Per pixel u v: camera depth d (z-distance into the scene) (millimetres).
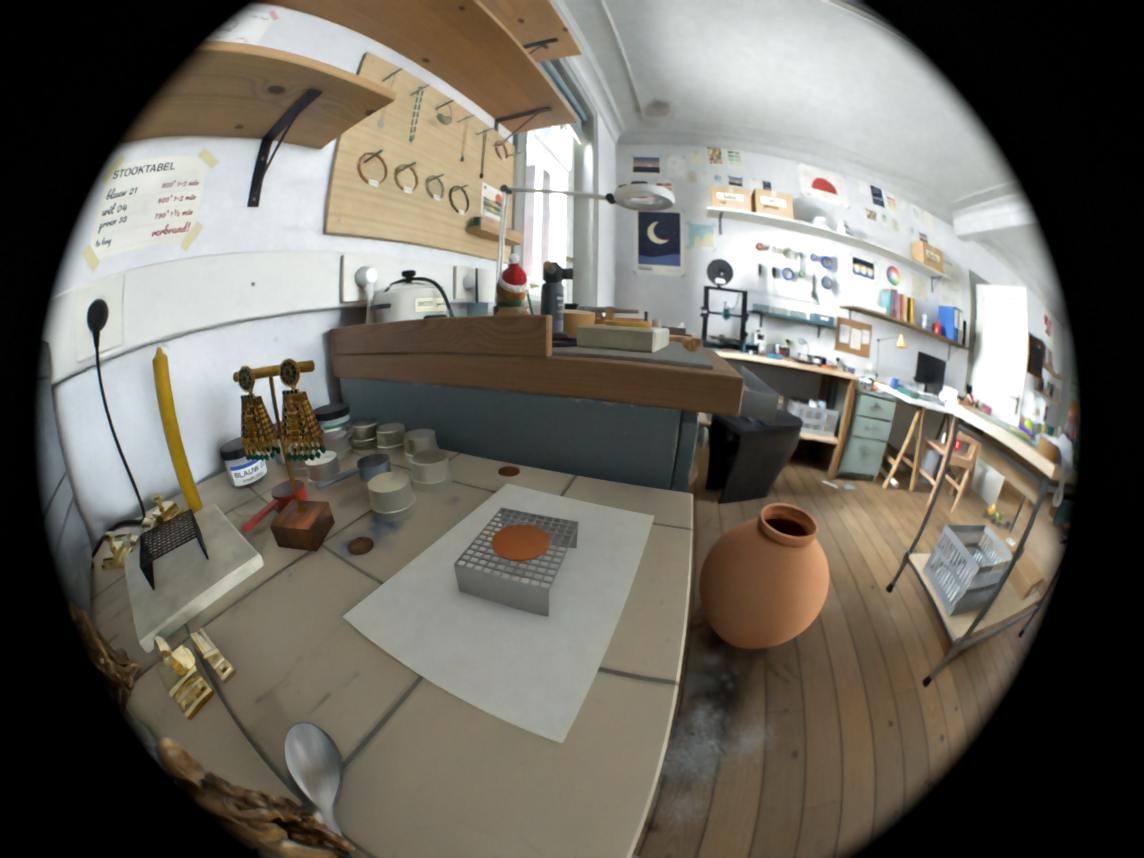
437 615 173
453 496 312
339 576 190
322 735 72
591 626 172
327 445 358
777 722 531
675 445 329
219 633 103
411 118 471
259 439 187
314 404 486
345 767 67
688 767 477
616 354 355
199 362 264
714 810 325
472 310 732
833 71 522
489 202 839
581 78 1286
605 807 68
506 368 370
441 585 198
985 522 870
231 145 174
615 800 71
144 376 174
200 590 116
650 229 2428
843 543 1250
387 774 71
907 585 821
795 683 641
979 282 1022
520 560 194
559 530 242
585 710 119
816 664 678
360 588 184
